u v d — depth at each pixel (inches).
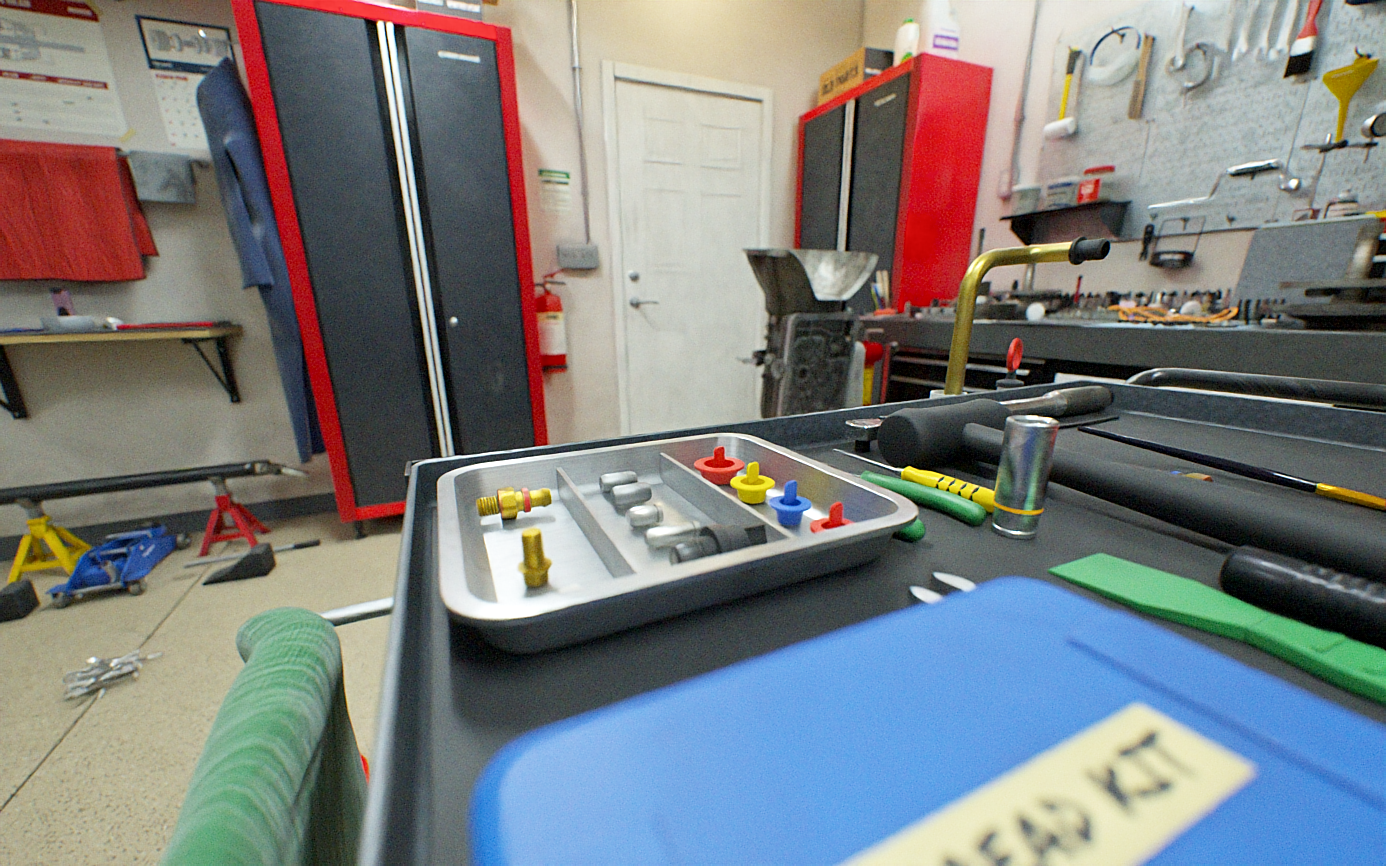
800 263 67.08
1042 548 10.72
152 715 51.44
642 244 114.42
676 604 8.31
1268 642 7.42
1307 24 61.79
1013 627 5.44
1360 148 60.34
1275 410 18.86
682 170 114.02
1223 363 48.68
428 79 77.08
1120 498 11.83
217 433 91.93
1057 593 6.04
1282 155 65.81
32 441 82.57
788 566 9.04
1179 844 3.27
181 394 88.62
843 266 79.47
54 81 74.36
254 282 74.76
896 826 3.41
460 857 4.92
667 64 107.36
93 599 72.50
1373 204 60.03
